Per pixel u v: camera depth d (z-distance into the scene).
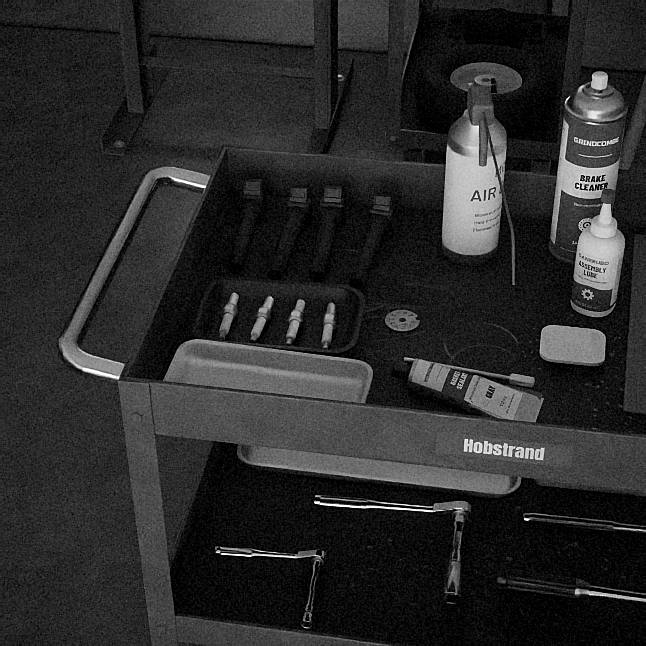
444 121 3.070
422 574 1.684
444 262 1.629
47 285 2.912
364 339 1.519
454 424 1.336
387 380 1.466
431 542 1.724
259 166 1.723
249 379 1.466
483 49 3.211
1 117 3.452
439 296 1.578
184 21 3.851
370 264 1.603
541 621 1.627
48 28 3.828
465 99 3.036
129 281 2.920
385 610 1.642
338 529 1.743
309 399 1.351
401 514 1.762
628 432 1.401
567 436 1.320
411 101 3.225
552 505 1.772
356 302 1.547
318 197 1.736
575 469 1.344
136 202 1.635
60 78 3.604
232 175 1.738
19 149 3.334
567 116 1.526
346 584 1.673
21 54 3.709
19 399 2.633
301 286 1.561
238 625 1.581
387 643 1.558
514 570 1.655
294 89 3.549
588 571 1.686
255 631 1.582
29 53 3.713
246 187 1.687
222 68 3.379
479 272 1.613
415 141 3.064
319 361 1.458
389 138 3.068
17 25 3.853
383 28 3.808
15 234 3.057
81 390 2.652
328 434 1.373
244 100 3.508
